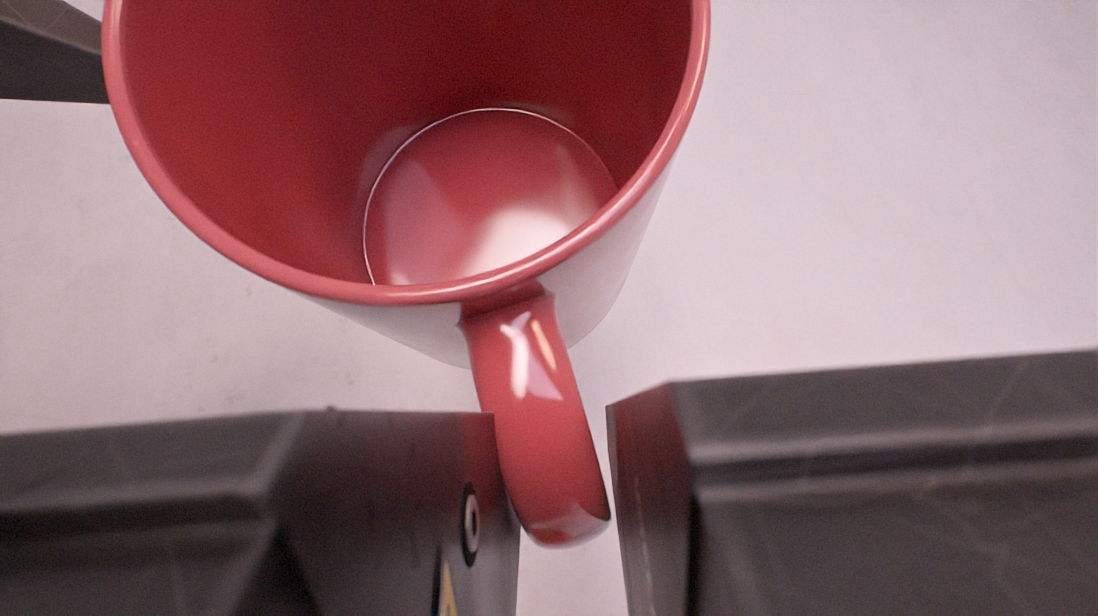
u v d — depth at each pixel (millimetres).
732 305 323
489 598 70
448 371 316
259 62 113
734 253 334
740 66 378
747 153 356
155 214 357
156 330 331
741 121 364
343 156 154
